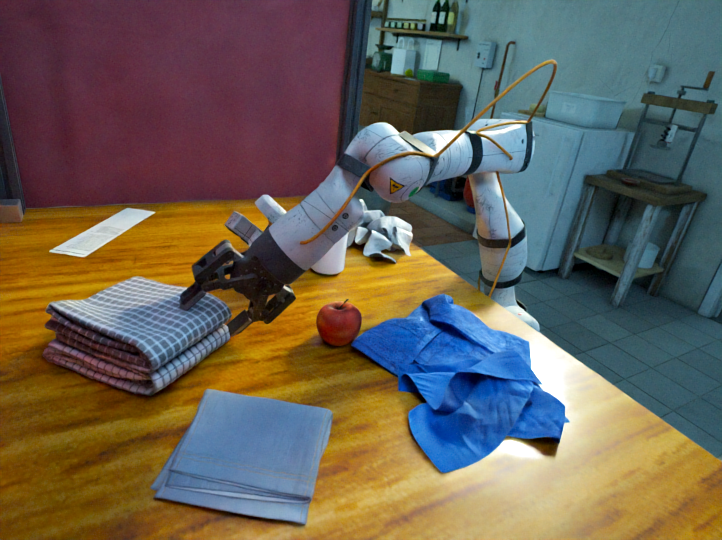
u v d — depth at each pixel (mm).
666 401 1852
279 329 710
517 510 472
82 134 999
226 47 1061
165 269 837
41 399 530
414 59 4301
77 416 514
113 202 1088
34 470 449
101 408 529
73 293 733
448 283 921
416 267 971
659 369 2052
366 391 607
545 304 2485
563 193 2577
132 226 987
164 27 989
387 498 467
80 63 948
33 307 687
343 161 586
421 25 4062
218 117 1118
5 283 736
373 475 490
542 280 2758
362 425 552
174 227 1010
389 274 926
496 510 469
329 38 1160
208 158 1150
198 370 605
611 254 2697
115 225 980
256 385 593
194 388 575
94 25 935
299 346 677
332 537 424
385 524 441
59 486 437
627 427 603
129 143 1050
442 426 552
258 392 582
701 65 2448
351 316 670
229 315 641
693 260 2592
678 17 2511
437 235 3232
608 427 599
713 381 2017
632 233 2860
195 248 929
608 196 2811
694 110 2278
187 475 455
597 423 603
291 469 471
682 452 574
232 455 480
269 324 719
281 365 634
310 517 439
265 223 1093
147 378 541
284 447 495
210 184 1179
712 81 2415
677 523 480
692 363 2128
